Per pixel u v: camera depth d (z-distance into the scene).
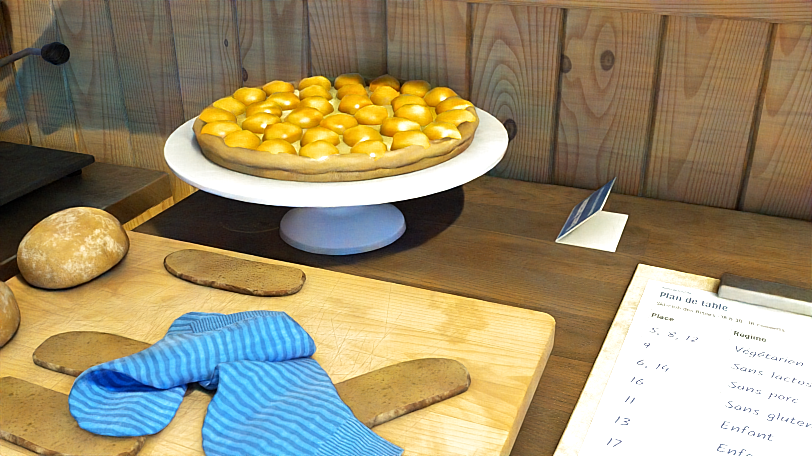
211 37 0.920
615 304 0.594
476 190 0.808
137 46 0.968
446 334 0.518
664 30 0.723
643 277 0.625
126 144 1.045
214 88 0.949
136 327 0.527
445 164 0.611
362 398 0.444
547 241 0.696
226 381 0.430
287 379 0.453
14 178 0.947
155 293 0.570
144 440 0.416
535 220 0.738
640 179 0.791
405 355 0.496
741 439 0.443
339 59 0.866
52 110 1.073
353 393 0.449
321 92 0.727
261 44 0.897
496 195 0.795
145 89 0.992
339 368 0.483
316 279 0.589
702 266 0.650
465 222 0.734
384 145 0.586
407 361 0.479
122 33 0.969
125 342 0.500
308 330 0.523
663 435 0.448
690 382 0.494
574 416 0.466
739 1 0.682
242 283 0.572
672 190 0.782
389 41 0.834
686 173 0.769
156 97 0.990
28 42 1.038
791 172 0.729
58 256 0.559
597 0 0.729
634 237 0.702
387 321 0.533
